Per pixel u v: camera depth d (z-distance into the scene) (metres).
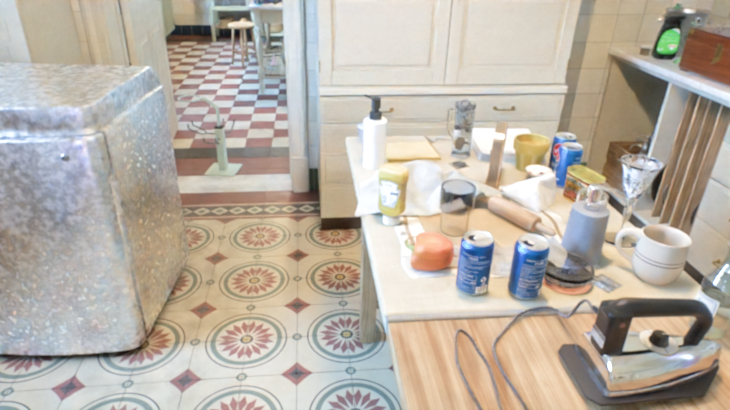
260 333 2.168
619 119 3.258
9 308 1.890
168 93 3.994
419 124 2.616
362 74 2.507
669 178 2.758
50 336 1.949
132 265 1.938
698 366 0.852
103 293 1.888
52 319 1.914
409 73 2.526
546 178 1.392
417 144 1.765
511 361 0.911
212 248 2.728
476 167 1.623
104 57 2.863
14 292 1.857
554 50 2.551
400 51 2.478
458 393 0.846
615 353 0.829
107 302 1.907
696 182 2.529
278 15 4.911
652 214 2.851
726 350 0.948
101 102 1.703
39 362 2.011
